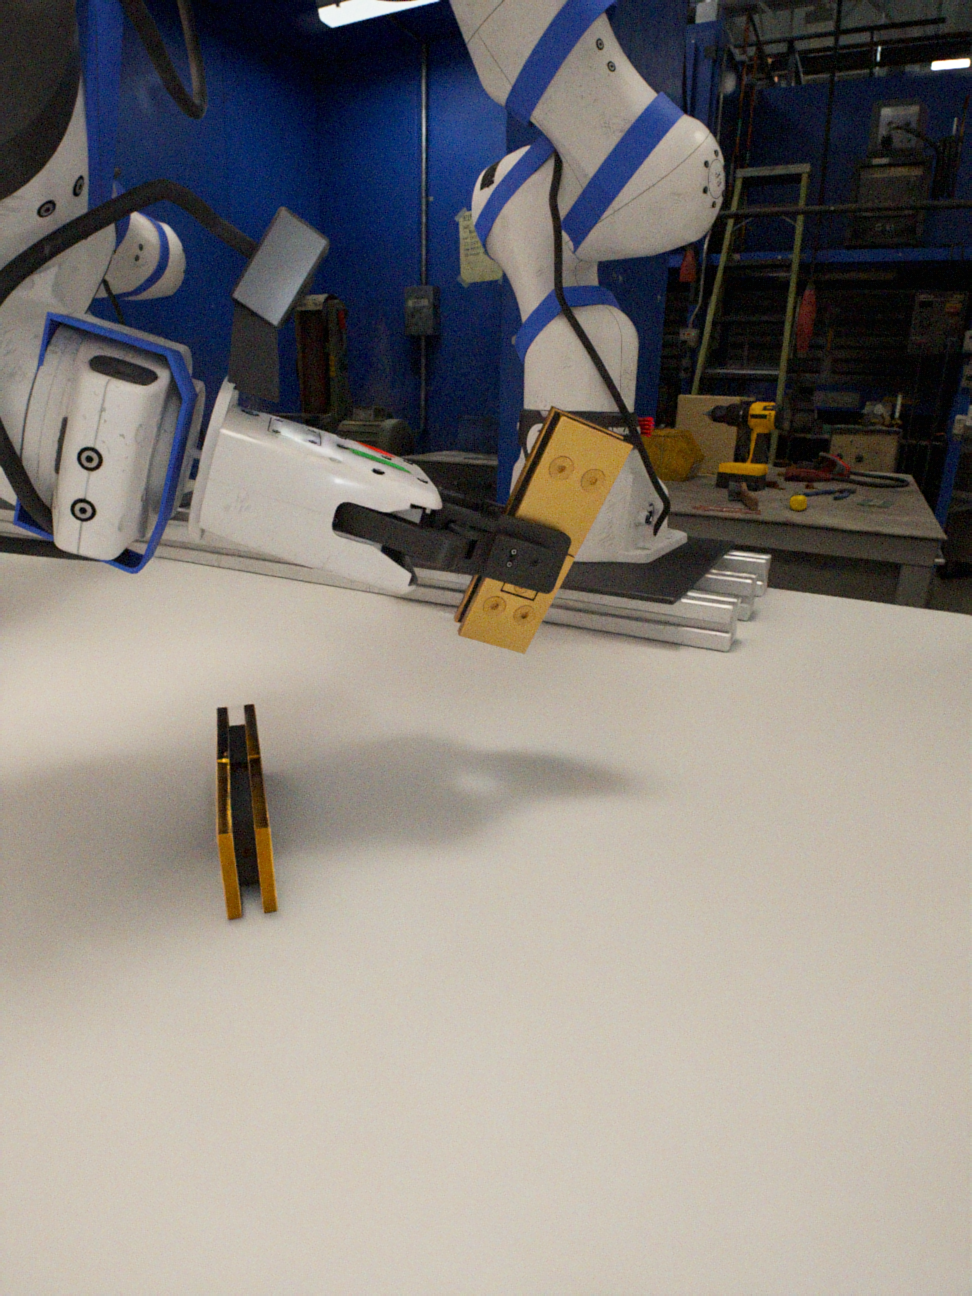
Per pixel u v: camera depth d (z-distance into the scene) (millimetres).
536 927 292
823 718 491
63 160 255
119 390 239
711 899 310
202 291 2545
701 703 511
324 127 2878
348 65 2760
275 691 515
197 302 2535
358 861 331
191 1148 200
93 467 244
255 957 272
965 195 4244
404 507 310
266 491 298
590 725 474
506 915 299
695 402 2028
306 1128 208
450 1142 205
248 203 2652
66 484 246
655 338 2499
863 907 306
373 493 305
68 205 275
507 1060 232
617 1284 170
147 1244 175
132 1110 210
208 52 2374
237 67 2489
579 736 458
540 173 645
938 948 282
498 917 298
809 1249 177
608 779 407
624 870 329
